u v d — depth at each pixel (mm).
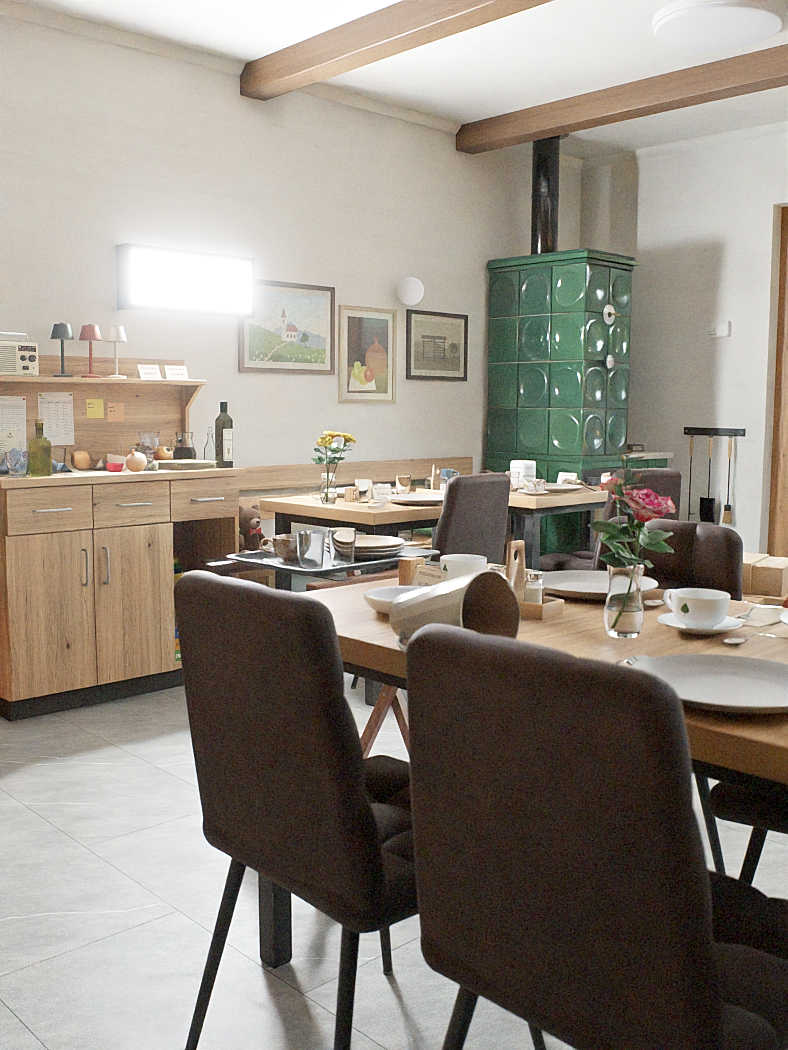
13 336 3888
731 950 1248
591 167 6177
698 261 5713
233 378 4608
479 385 5760
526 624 1822
